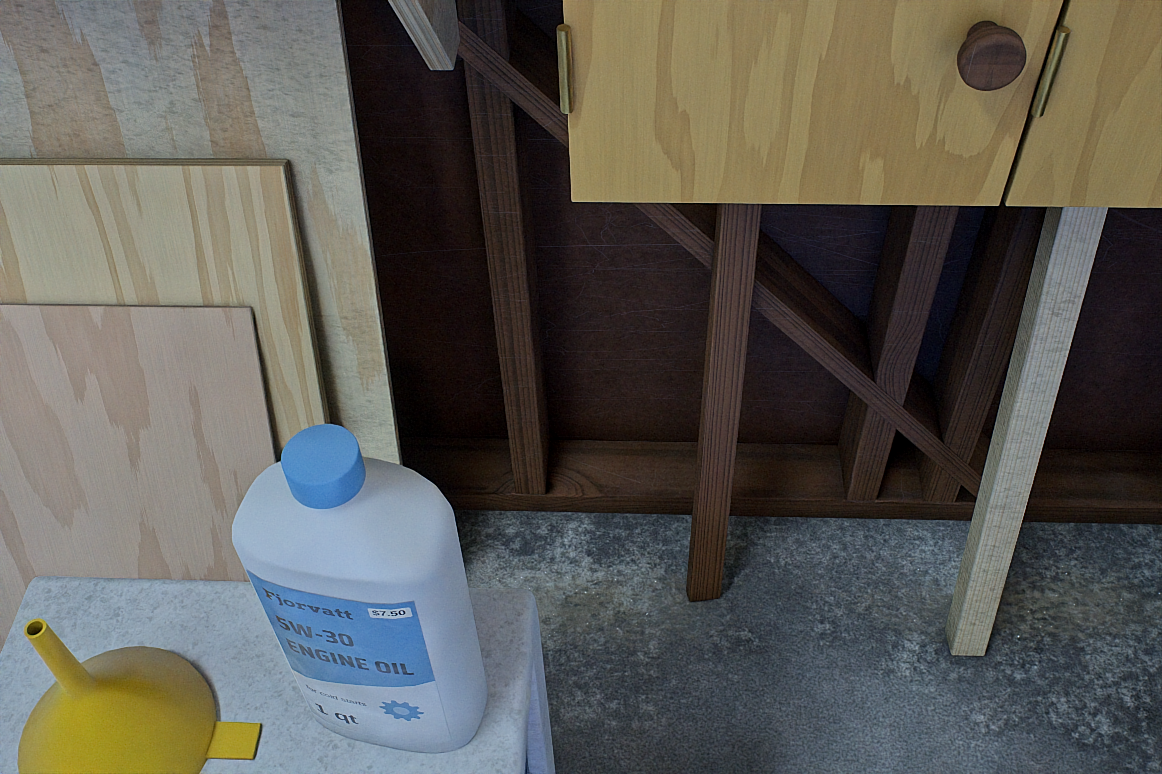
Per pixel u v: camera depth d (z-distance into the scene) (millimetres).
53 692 647
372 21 1040
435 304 1312
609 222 1208
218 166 974
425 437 1495
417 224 1222
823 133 626
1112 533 1413
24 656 702
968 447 1321
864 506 1417
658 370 1379
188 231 1008
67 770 620
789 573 1390
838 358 1217
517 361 1245
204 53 935
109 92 959
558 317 1318
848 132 625
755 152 638
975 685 1287
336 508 507
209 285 1037
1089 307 1267
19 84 959
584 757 1245
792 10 572
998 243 1125
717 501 1272
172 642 706
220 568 1191
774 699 1283
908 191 654
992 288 1142
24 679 692
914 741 1246
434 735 633
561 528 1442
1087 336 1302
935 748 1240
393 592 519
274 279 1030
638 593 1377
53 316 1056
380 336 1088
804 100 611
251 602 723
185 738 646
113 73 949
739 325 1140
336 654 575
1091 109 606
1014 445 1125
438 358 1381
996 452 1150
